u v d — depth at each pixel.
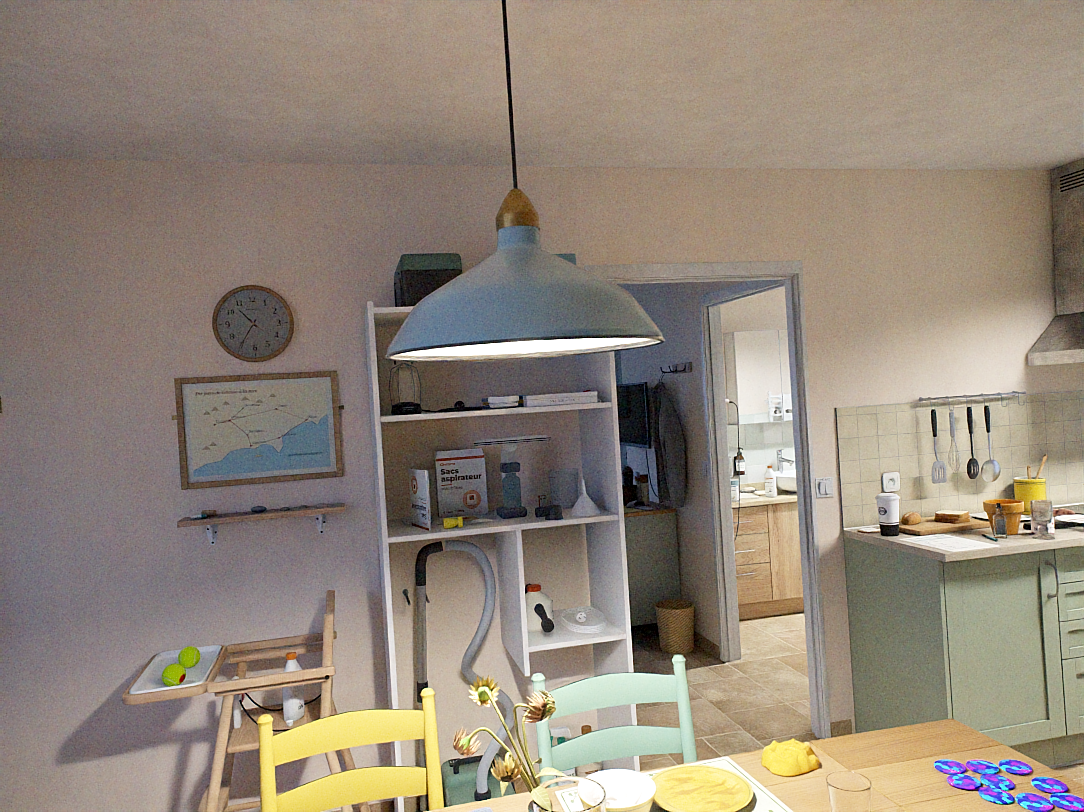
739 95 2.573
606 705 1.924
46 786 2.777
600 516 2.811
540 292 1.029
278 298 2.930
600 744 1.908
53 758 2.783
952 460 3.579
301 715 2.653
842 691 3.529
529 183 3.203
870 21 2.107
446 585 3.112
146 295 2.861
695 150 3.131
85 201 2.817
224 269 2.924
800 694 4.039
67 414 2.798
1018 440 3.750
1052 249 3.815
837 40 2.210
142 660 2.851
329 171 3.016
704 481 4.684
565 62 2.236
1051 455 3.794
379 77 2.262
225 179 2.927
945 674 2.977
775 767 1.661
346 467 3.023
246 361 2.935
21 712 2.760
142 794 2.849
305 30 1.962
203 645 2.899
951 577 2.986
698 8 1.972
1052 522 3.147
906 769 1.657
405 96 2.410
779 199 3.471
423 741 2.900
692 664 4.567
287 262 2.977
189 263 2.896
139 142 2.676
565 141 2.921
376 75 2.247
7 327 2.756
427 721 1.801
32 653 2.769
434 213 3.110
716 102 2.622
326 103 2.429
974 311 3.709
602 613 3.015
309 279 2.996
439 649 3.104
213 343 2.913
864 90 2.603
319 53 2.090
